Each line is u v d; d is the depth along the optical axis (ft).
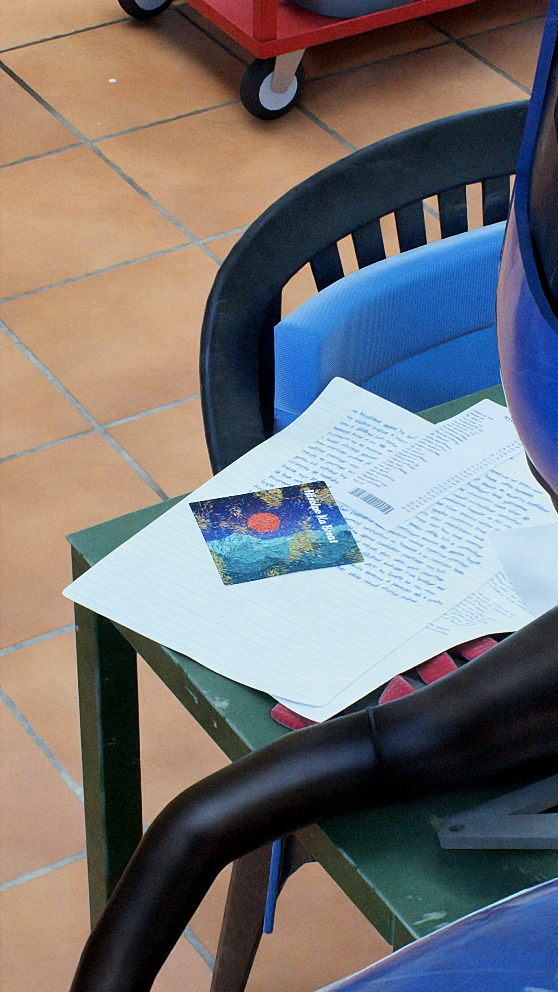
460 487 5.676
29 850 8.014
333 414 5.909
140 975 4.598
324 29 11.498
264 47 11.374
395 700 4.773
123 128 11.729
